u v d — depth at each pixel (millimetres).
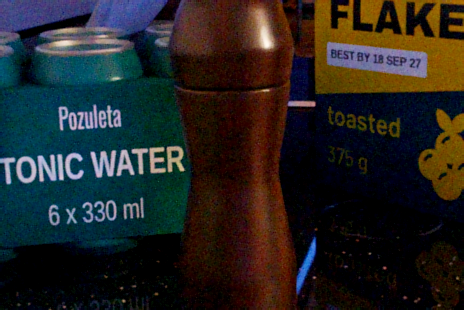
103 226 471
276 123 359
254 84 346
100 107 455
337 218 534
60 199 463
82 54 454
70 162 459
